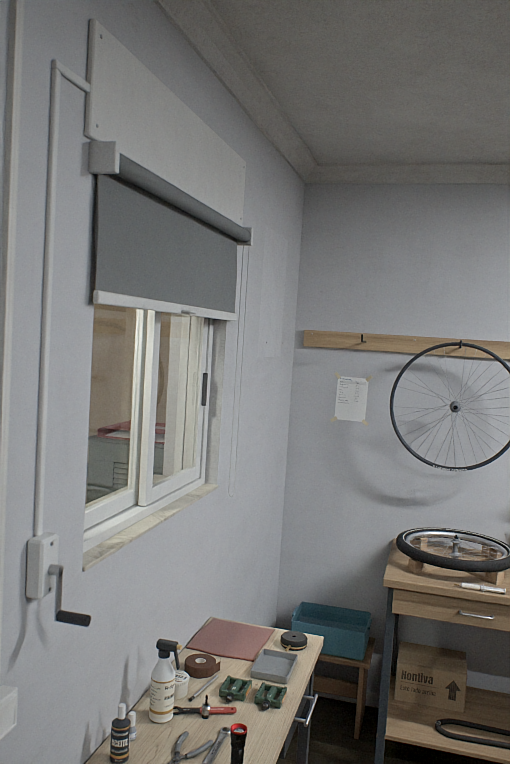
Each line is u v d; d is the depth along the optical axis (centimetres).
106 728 161.9
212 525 229.5
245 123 229.8
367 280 322.7
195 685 187.7
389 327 321.2
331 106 240.0
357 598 332.1
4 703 114.7
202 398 224.1
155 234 162.9
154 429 188.7
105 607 156.3
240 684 186.8
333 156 304.9
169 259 171.9
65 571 137.6
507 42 181.7
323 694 338.4
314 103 238.0
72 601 141.3
